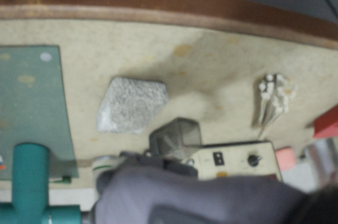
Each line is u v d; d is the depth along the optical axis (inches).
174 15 6.51
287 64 9.38
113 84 8.26
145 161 5.71
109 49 7.25
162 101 8.77
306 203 2.45
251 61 8.88
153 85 8.79
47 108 9.33
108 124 9.58
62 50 6.91
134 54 7.64
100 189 4.09
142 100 8.46
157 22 6.64
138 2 6.28
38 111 9.41
